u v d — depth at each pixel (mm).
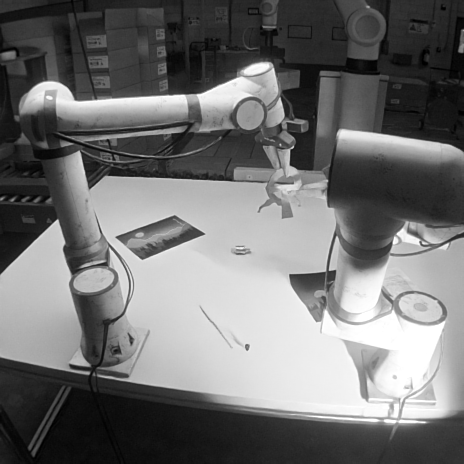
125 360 964
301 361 988
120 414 1858
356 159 515
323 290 1237
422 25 8643
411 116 7361
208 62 9252
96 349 940
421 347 796
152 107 745
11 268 1333
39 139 706
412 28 8723
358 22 2763
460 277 1286
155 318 1127
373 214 545
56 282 1268
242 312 1152
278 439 1752
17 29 2630
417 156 494
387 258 669
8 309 1142
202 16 7648
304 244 1476
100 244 983
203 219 1646
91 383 974
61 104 690
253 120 827
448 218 502
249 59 9690
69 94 808
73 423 1794
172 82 7663
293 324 1107
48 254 1415
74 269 973
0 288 1232
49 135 683
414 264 1358
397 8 8548
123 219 1649
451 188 478
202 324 1108
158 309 1162
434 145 504
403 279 1281
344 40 9069
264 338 1061
